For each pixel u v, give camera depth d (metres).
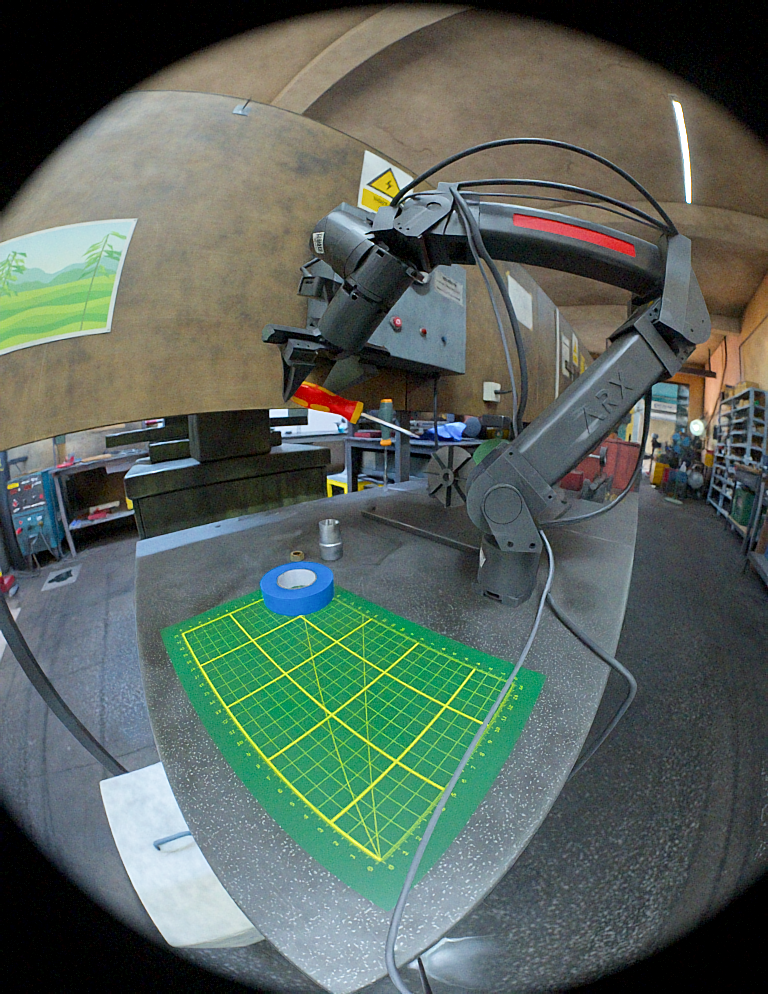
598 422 0.218
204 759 0.100
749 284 1.391
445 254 0.219
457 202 0.167
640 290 0.196
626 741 0.629
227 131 0.171
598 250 0.168
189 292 0.326
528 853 0.356
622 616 0.241
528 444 0.235
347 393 0.638
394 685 0.177
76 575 1.259
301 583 0.293
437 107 0.740
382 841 0.076
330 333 0.255
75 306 0.177
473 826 0.085
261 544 0.394
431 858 0.068
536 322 1.355
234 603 0.250
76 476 1.765
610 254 0.167
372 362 0.335
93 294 0.195
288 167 0.321
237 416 0.563
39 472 1.128
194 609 0.234
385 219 0.182
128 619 1.054
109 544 1.831
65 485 1.668
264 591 0.244
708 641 0.962
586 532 0.468
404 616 0.258
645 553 2.055
